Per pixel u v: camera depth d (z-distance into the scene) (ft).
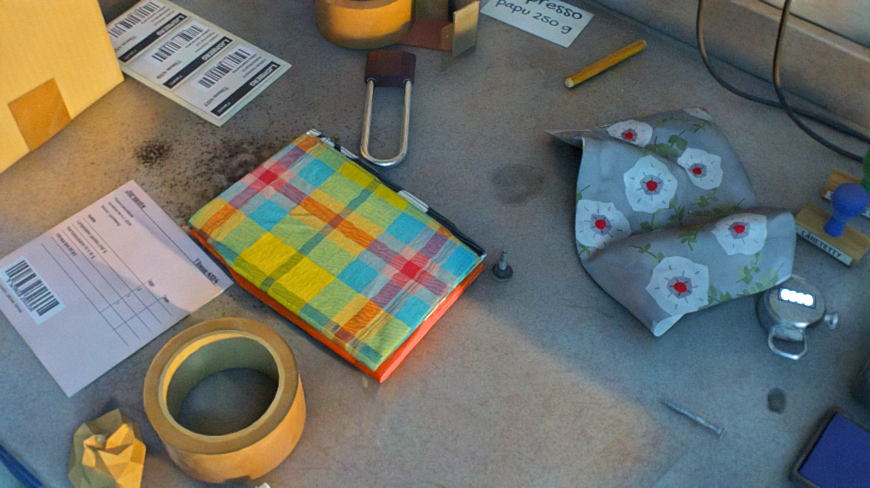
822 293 2.374
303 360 2.243
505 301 2.352
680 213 2.503
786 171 2.631
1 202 2.538
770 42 2.753
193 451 1.925
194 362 2.135
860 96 2.677
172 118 2.739
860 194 2.302
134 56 2.891
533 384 2.208
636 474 2.071
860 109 2.705
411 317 2.249
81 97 2.719
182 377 2.123
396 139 2.693
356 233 2.405
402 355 2.232
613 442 2.118
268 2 3.071
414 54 2.845
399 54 2.827
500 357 2.253
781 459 2.094
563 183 2.595
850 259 2.388
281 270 2.327
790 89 2.816
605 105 2.786
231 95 2.787
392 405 2.171
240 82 2.821
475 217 2.518
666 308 2.193
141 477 2.056
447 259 2.355
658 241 2.299
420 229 2.412
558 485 2.054
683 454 2.101
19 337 2.275
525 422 2.147
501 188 2.582
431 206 2.541
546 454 2.099
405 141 2.649
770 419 2.155
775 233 2.235
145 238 2.461
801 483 2.034
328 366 2.234
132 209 2.521
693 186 2.552
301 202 2.470
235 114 2.751
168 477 2.057
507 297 2.360
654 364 2.244
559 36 2.972
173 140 2.685
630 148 2.509
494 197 2.562
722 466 2.083
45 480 2.053
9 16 2.369
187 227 2.489
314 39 2.959
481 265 2.390
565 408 2.170
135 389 2.190
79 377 2.204
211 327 2.110
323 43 2.947
